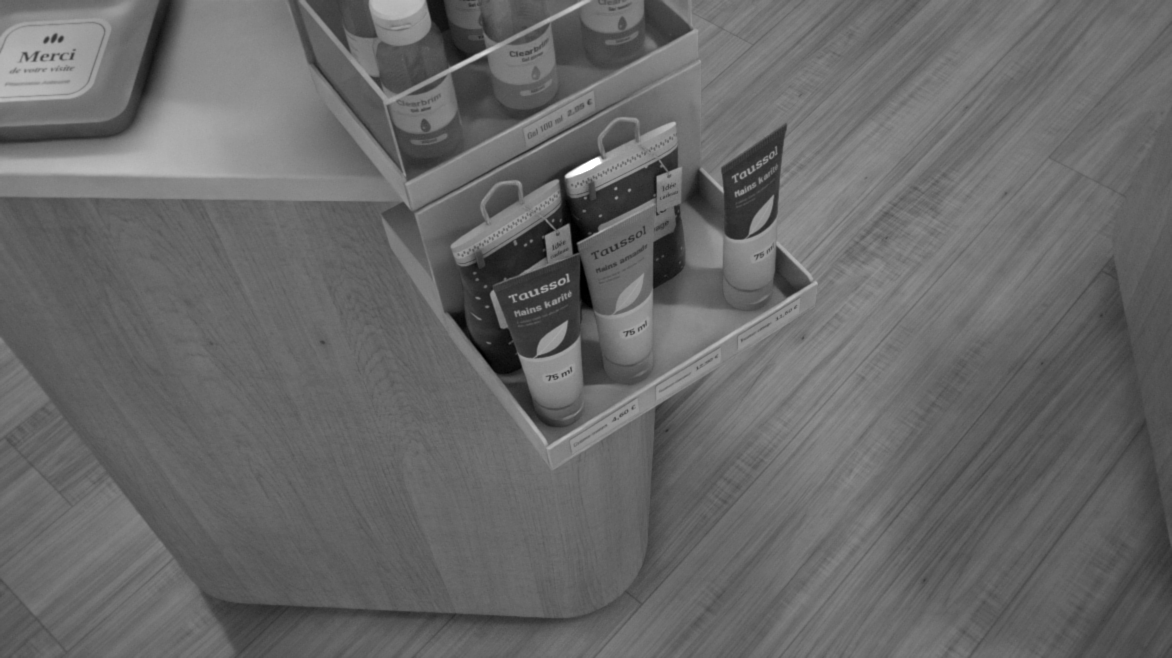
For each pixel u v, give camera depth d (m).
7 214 1.063
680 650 1.684
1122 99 2.190
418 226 0.781
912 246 2.041
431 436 1.313
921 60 2.280
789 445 1.849
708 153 2.189
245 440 1.351
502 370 0.850
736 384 1.916
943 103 2.216
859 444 1.842
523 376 0.851
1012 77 2.239
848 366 1.919
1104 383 1.870
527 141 0.788
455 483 1.393
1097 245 2.015
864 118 2.209
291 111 0.862
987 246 2.030
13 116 0.865
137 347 1.217
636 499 1.565
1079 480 1.783
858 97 2.239
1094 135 2.148
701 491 1.817
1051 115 2.181
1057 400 1.859
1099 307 1.947
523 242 0.784
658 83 0.821
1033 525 1.749
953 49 2.290
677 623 1.706
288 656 1.719
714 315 0.868
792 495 1.802
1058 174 2.105
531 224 0.781
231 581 1.669
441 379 1.221
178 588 1.789
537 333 0.750
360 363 1.209
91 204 1.043
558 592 1.616
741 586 1.729
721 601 1.719
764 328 0.846
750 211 0.791
